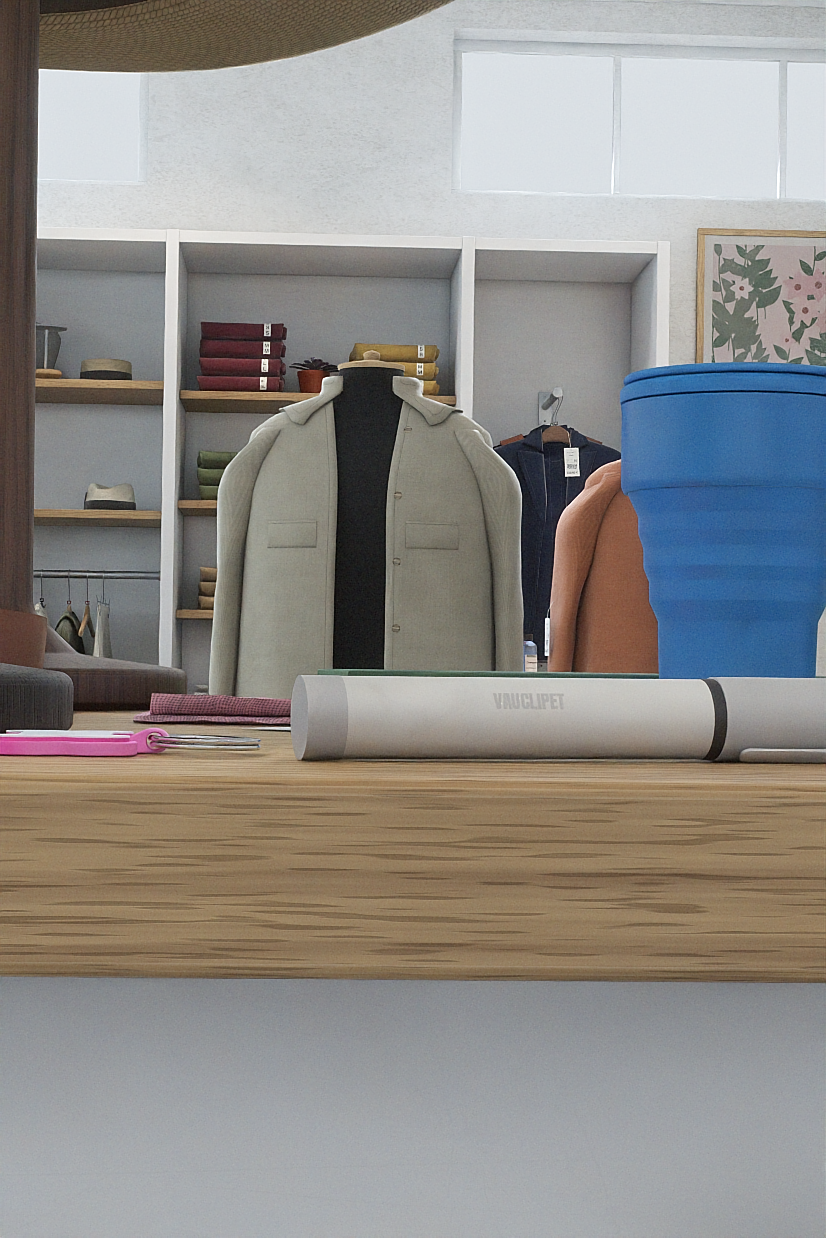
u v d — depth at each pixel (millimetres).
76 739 450
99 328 7288
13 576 909
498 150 7541
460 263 6881
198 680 7283
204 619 7142
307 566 4088
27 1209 410
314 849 379
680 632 820
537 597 7027
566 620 4631
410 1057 414
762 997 418
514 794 381
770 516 801
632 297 7348
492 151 7540
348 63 7364
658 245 6840
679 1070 417
